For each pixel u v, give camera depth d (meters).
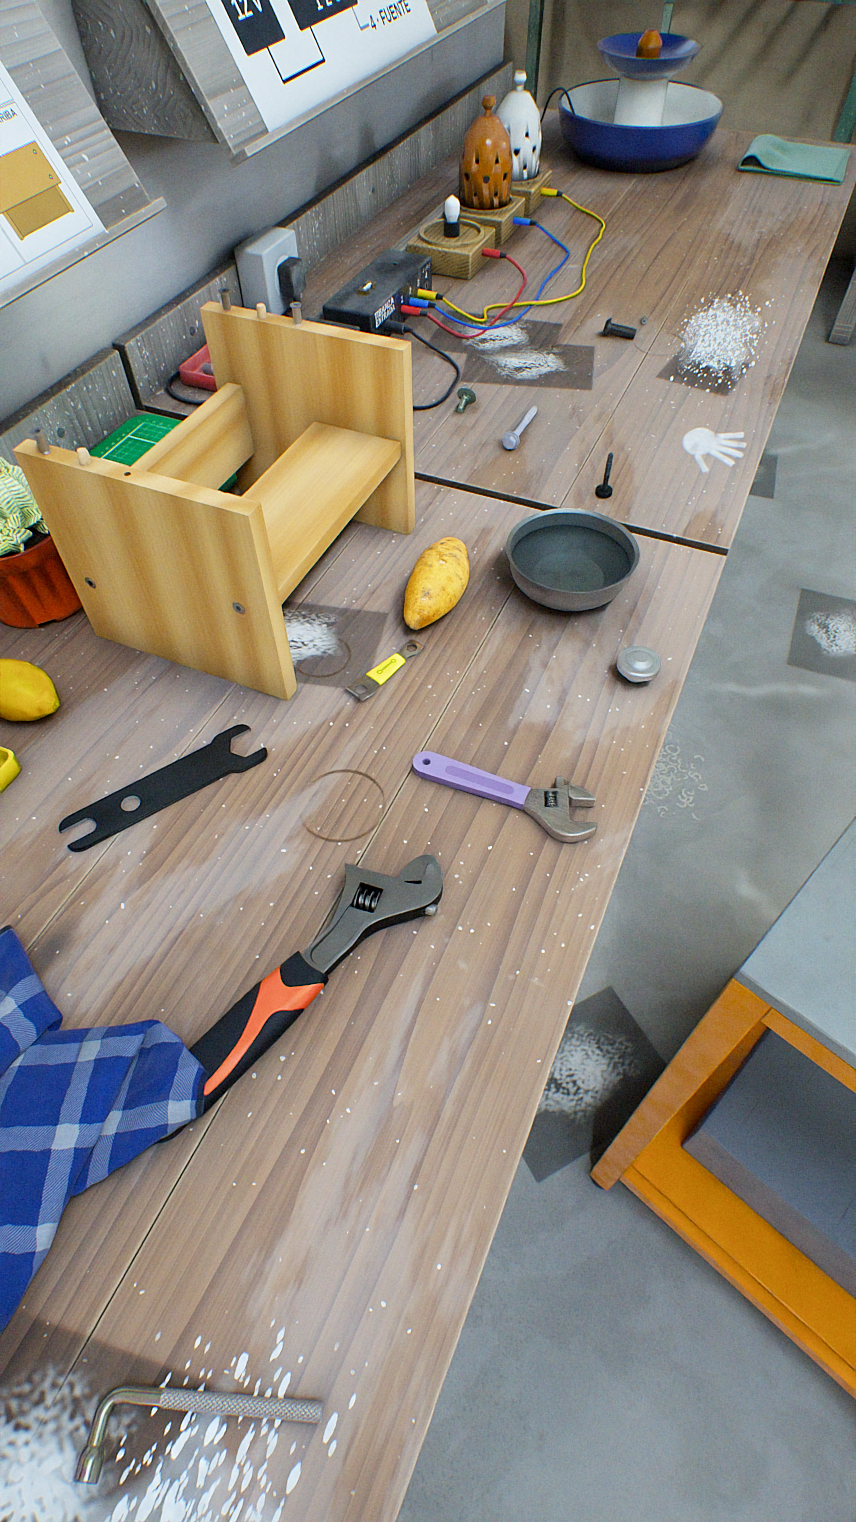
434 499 0.857
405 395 0.708
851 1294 0.966
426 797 0.625
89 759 0.652
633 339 1.063
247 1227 0.450
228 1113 0.487
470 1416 1.024
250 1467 0.389
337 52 0.893
